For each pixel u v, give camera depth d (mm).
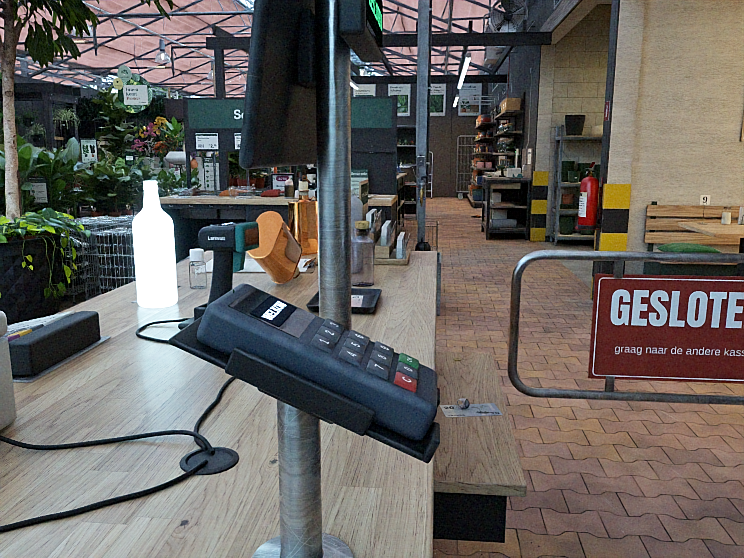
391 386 423
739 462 2640
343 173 779
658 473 2547
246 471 644
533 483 2467
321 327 462
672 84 5083
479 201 15174
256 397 840
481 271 6937
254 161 634
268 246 1424
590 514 2255
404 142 12598
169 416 778
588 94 8866
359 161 5355
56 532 540
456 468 1229
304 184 2004
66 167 9149
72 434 728
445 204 16217
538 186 9156
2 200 8619
